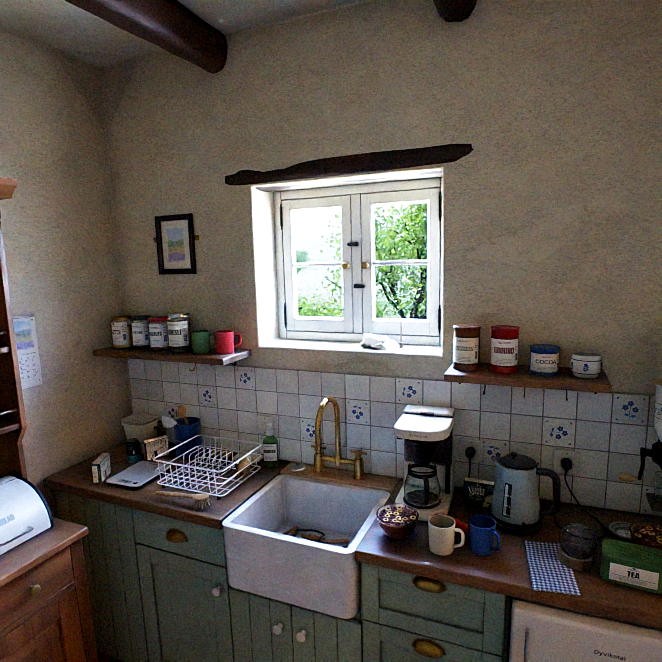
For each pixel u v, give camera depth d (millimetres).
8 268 1913
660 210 1503
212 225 2160
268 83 1951
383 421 1972
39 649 1608
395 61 1745
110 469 2104
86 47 2056
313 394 2080
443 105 1706
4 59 1856
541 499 1776
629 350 1598
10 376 1718
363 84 1803
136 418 2329
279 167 1990
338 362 2023
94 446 2327
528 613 1294
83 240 2228
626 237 1551
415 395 1902
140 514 1896
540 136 1602
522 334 1723
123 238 2375
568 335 1664
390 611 1521
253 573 1664
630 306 1577
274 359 2142
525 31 1570
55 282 2106
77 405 2232
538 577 1339
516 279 1702
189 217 2181
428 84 1714
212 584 1803
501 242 1702
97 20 1829
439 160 1737
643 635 1195
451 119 1703
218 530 1749
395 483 1941
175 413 2215
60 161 2102
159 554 1890
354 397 2006
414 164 1771
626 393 1614
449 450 1734
